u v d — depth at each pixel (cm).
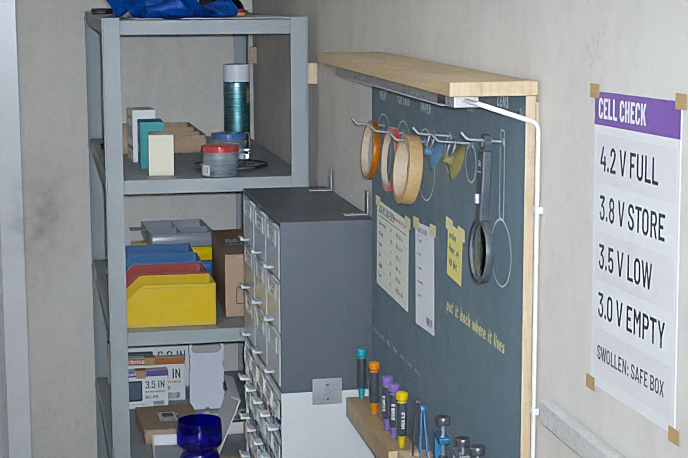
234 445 331.3
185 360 378.9
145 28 294.9
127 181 298.7
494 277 184.8
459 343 201.1
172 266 330.5
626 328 148.5
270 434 268.7
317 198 280.0
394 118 232.6
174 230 370.3
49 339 390.0
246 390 285.3
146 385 359.7
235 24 298.2
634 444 147.9
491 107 169.0
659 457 142.0
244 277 295.5
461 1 201.3
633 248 146.1
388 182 229.5
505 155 178.9
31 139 381.5
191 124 372.8
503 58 184.3
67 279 388.5
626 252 147.9
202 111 388.8
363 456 260.8
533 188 172.5
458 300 200.9
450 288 204.6
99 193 382.1
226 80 363.7
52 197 384.7
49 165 383.3
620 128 148.3
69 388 392.9
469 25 198.0
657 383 141.6
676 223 136.1
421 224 218.5
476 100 174.3
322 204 272.4
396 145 223.3
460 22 202.1
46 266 387.0
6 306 385.2
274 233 255.7
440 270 209.3
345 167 279.3
